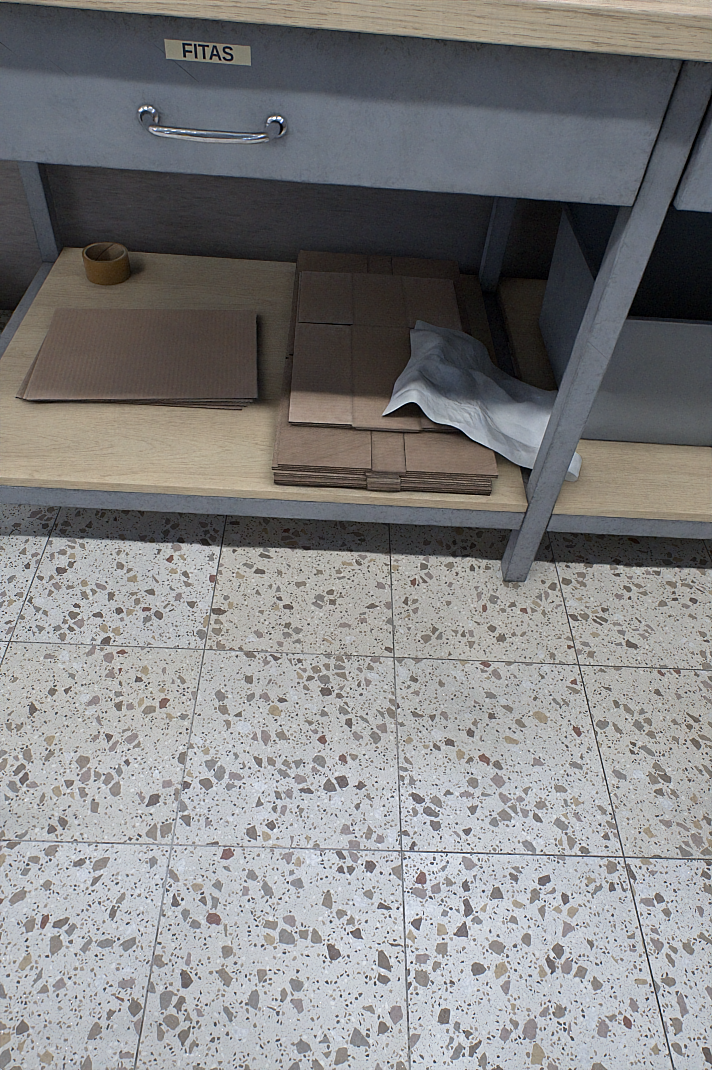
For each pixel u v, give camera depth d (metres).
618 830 1.017
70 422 1.220
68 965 0.863
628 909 0.949
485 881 0.959
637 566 1.351
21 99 0.730
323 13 0.652
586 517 1.185
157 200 1.570
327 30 0.687
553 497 1.149
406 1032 0.842
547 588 1.300
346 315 1.402
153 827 0.975
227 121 0.744
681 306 1.511
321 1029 0.838
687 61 0.714
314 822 0.995
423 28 0.660
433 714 1.117
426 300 1.463
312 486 1.159
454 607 1.257
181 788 1.013
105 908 0.906
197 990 0.855
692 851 1.005
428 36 0.665
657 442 1.286
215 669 1.143
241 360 1.348
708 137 0.755
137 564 1.271
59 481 1.131
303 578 1.276
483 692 1.149
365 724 1.098
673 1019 0.870
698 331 1.111
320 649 1.181
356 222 1.604
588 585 1.312
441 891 0.947
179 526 1.337
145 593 1.231
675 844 1.010
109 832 0.967
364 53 0.700
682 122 0.754
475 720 1.116
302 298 1.436
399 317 1.411
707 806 1.050
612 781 1.065
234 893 0.928
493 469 1.153
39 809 0.980
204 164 0.775
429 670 1.169
